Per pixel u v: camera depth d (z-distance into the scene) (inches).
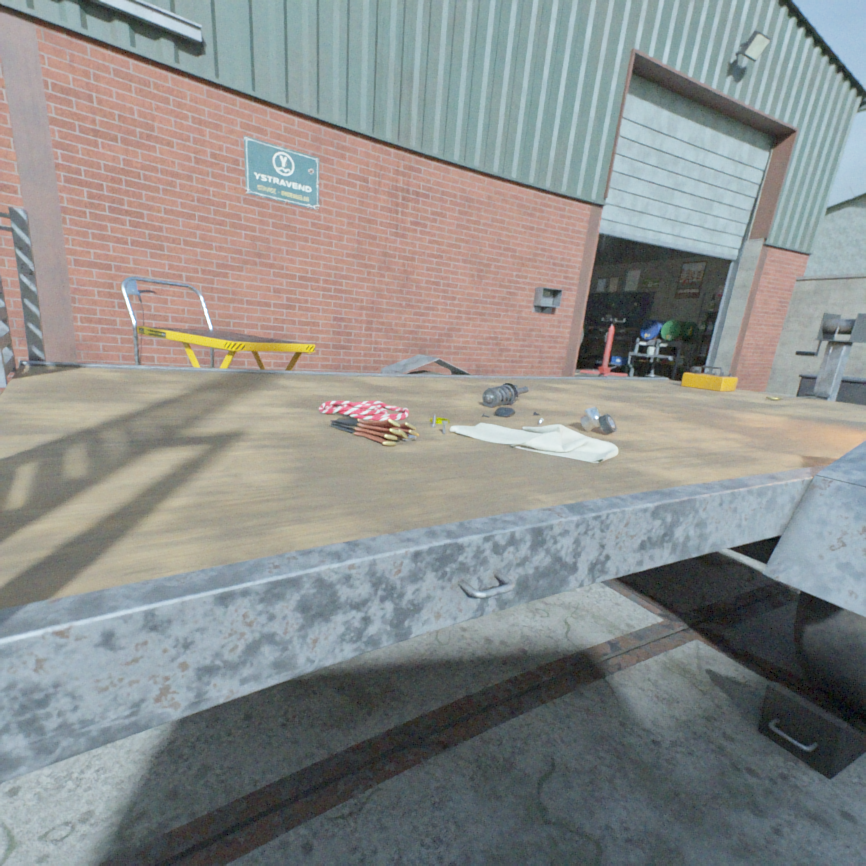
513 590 28.14
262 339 100.46
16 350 147.92
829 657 43.73
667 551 35.65
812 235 354.28
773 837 36.27
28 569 20.90
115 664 17.98
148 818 33.55
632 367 429.76
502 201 219.91
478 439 49.92
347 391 74.11
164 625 18.49
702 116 287.34
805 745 42.47
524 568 28.23
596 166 242.93
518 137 216.14
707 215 314.58
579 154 235.97
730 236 332.20
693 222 309.54
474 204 212.91
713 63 266.82
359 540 24.01
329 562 21.71
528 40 209.42
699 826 36.19
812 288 351.38
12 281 144.48
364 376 94.75
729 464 48.63
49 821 33.33
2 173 139.45
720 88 273.87
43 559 21.68
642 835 35.02
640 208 283.59
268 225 172.95
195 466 34.49
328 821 33.75
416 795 35.78
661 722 44.53
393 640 24.30
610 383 122.94
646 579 69.16
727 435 64.02
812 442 63.88
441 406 68.13
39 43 138.37
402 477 35.66
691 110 281.84
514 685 46.58
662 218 295.52
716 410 87.16
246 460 36.66
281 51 164.00
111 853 31.66
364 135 183.12
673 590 67.04
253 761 37.42
